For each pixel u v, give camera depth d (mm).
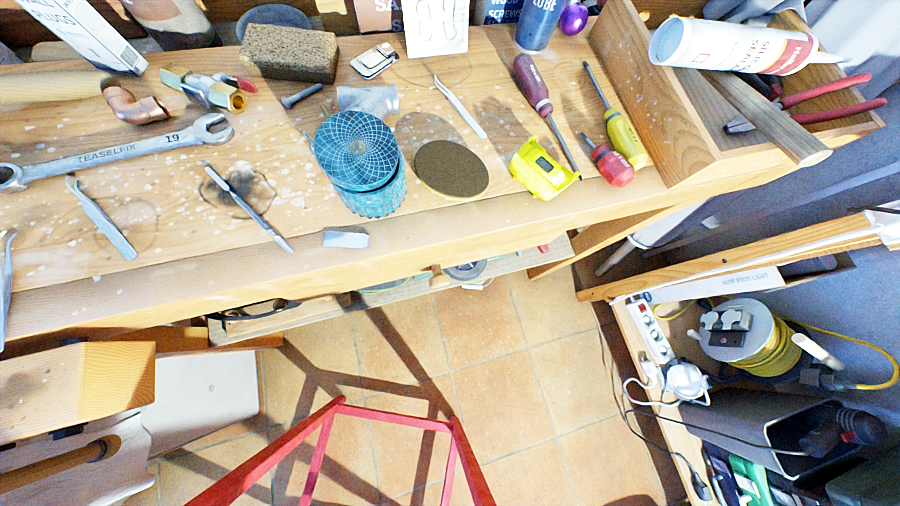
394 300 768
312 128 374
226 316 593
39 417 256
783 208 859
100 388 283
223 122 362
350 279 398
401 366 1087
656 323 985
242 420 916
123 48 344
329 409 843
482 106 415
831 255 684
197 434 757
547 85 441
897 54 523
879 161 725
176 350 599
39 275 289
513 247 493
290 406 1010
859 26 521
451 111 406
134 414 636
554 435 1076
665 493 1060
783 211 924
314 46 377
